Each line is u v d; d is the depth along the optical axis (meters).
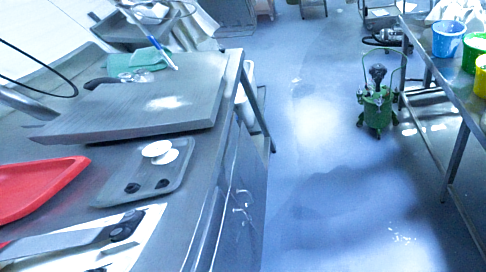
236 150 1.317
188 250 0.786
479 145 2.197
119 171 0.953
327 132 2.336
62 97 1.239
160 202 0.896
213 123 1.095
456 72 1.476
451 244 1.642
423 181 1.959
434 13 1.781
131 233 0.801
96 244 0.821
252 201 1.309
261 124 1.946
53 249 0.783
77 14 1.518
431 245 1.639
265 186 1.706
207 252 0.930
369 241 1.661
